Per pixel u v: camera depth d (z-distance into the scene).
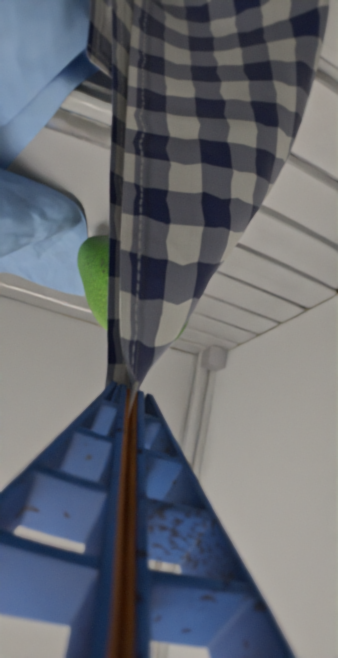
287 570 0.313
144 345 0.091
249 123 0.114
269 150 0.118
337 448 0.311
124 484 0.056
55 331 0.607
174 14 0.131
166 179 0.102
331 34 0.149
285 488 0.364
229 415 0.551
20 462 0.523
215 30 0.130
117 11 0.108
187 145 0.107
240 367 0.566
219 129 0.111
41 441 0.545
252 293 0.421
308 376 0.391
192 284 0.102
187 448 0.588
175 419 0.638
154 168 0.101
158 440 0.074
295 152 0.219
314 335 0.402
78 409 0.582
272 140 0.118
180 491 0.061
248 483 0.437
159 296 0.095
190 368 0.679
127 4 0.114
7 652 0.436
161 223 0.098
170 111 0.110
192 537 0.052
